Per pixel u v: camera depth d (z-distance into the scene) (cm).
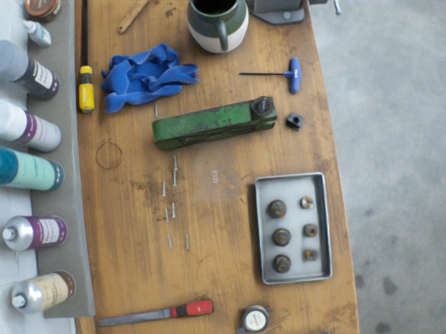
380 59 195.3
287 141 101.8
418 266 181.4
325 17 199.6
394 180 187.3
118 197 102.2
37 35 78.6
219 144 102.6
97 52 107.7
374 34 197.1
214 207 100.6
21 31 82.8
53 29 85.2
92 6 109.8
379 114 191.8
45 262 78.5
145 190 102.1
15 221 63.9
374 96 193.0
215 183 101.4
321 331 95.3
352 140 190.9
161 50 103.4
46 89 78.3
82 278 77.8
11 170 60.3
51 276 71.0
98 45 108.0
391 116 191.3
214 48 99.9
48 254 78.7
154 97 103.5
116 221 101.5
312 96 102.9
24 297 61.9
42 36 80.2
